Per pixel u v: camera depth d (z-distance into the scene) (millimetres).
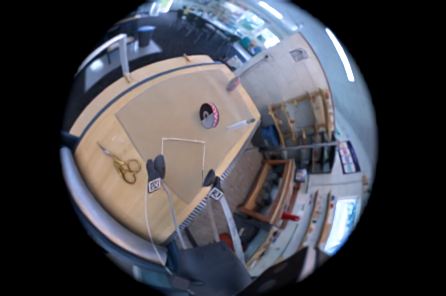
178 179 211
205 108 231
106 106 100
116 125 124
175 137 221
